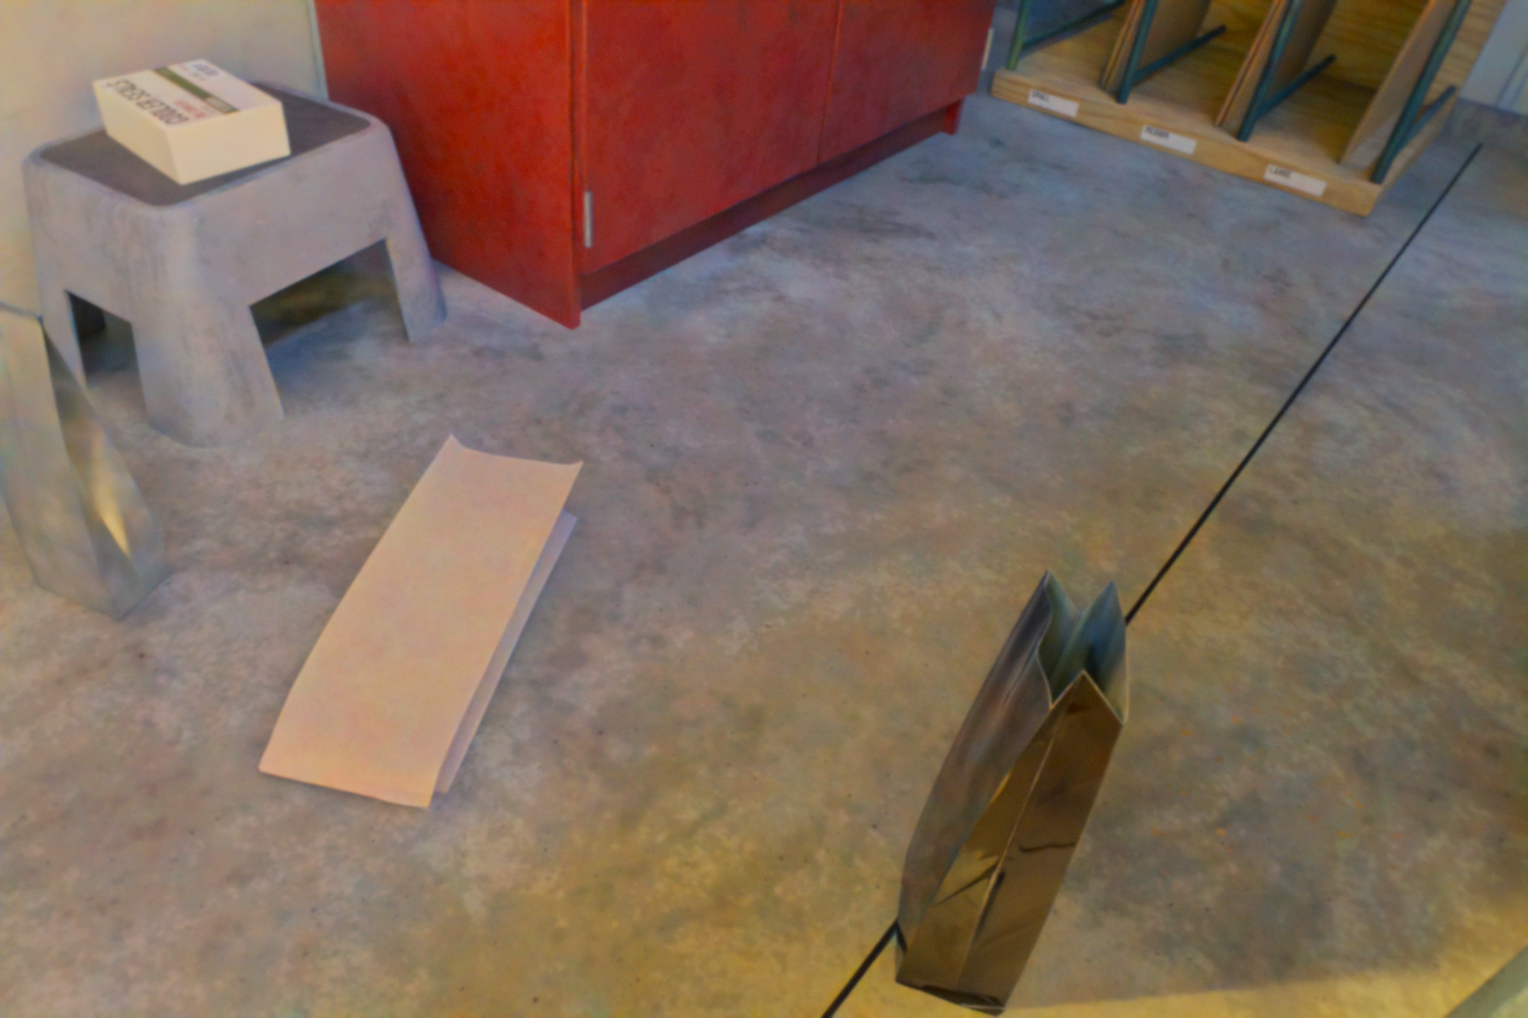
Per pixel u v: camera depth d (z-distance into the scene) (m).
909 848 0.742
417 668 0.800
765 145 1.334
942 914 0.631
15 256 1.140
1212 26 2.100
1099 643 0.582
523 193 1.175
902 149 1.705
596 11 1.012
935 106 1.637
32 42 1.058
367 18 1.195
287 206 1.011
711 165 1.267
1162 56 2.004
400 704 0.777
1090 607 0.557
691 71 1.160
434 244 1.326
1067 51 2.020
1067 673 0.599
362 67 1.244
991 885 0.623
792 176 1.416
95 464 0.815
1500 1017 0.588
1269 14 1.648
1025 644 0.571
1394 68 1.582
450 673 0.798
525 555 0.882
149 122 0.947
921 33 1.502
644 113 1.133
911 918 0.665
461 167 1.220
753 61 1.236
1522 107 1.901
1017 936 0.628
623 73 1.080
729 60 1.201
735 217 1.429
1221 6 2.073
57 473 0.786
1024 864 0.597
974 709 0.637
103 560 0.835
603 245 1.183
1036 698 0.518
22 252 1.144
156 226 0.925
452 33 1.121
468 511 0.913
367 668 0.797
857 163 1.614
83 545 0.820
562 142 1.098
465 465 0.954
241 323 1.007
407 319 1.184
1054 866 0.580
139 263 0.946
